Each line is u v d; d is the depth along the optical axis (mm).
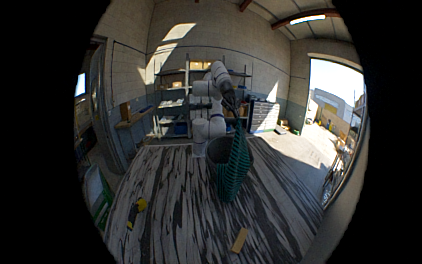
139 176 501
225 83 436
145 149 817
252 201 502
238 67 2671
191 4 1439
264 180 647
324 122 5533
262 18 2081
